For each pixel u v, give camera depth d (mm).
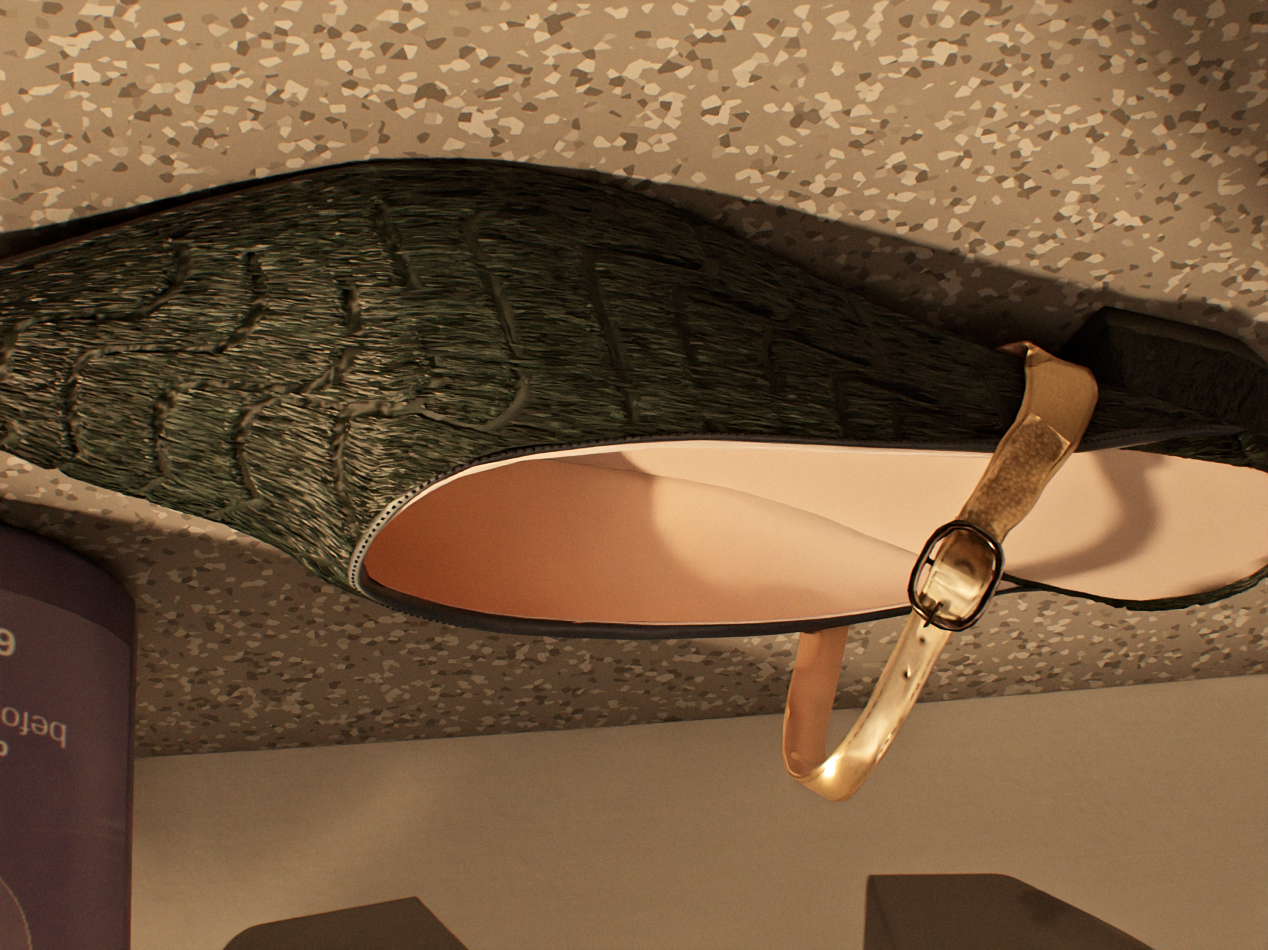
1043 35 350
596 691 511
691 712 523
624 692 512
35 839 401
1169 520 414
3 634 417
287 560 456
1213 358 411
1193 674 529
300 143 356
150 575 456
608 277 357
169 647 480
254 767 521
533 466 421
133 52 336
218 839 511
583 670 502
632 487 420
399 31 338
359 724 514
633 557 414
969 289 402
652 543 416
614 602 406
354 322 350
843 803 517
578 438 350
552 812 515
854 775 363
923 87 358
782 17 343
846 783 364
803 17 343
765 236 385
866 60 352
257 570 458
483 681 503
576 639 491
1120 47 353
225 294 350
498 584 404
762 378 361
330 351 349
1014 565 423
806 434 361
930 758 523
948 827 514
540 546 413
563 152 364
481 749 524
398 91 349
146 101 345
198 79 342
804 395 363
